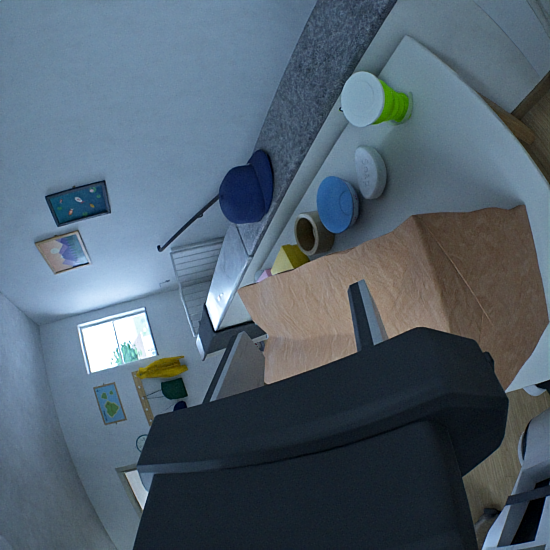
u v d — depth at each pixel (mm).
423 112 373
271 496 53
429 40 375
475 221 200
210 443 71
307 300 313
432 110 358
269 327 452
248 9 1003
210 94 1455
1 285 1870
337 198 602
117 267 2674
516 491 300
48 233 1765
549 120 593
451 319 170
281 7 1041
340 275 255
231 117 1689
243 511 51
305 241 709
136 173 1763
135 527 2282
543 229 265
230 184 732
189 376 3352
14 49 553
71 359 2891
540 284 268
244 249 976
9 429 1379
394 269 209
